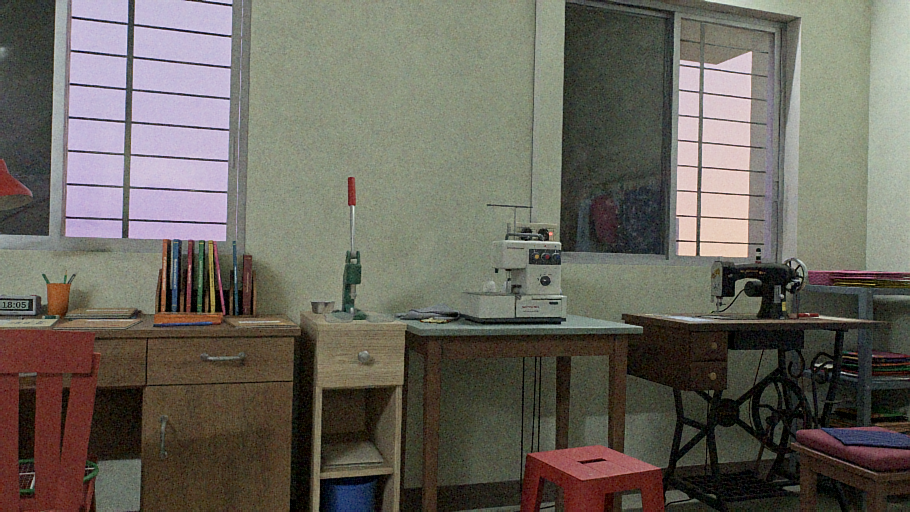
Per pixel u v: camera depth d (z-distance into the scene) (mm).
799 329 2493
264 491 1923
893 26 3201
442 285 2636
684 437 2982
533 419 2694
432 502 2071
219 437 1886
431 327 2061
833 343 3243
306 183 2475
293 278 2461
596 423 2846
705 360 2387
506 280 2327
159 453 1838
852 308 3280
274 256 2440
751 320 2538
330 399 2475
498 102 2708
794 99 3209
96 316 2016
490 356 2140
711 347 2356
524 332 2123
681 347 2389
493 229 2702
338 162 2511
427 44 2616
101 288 2266
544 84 2771
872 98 3296
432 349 2067
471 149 2673
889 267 3189
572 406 2811
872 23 3306
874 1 3299
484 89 2689
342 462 2071
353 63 2528
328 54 2499
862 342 2795
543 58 2769
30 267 2202
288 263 2455
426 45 2615
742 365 3078
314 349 2052
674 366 2424
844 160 3263
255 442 1916
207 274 2264
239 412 1902
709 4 3057
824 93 3225
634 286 2903
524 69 2743
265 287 2430
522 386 2682
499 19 2709
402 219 2586
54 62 2303
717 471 2481
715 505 2474
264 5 2428
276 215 2442
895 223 3166
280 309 2447
